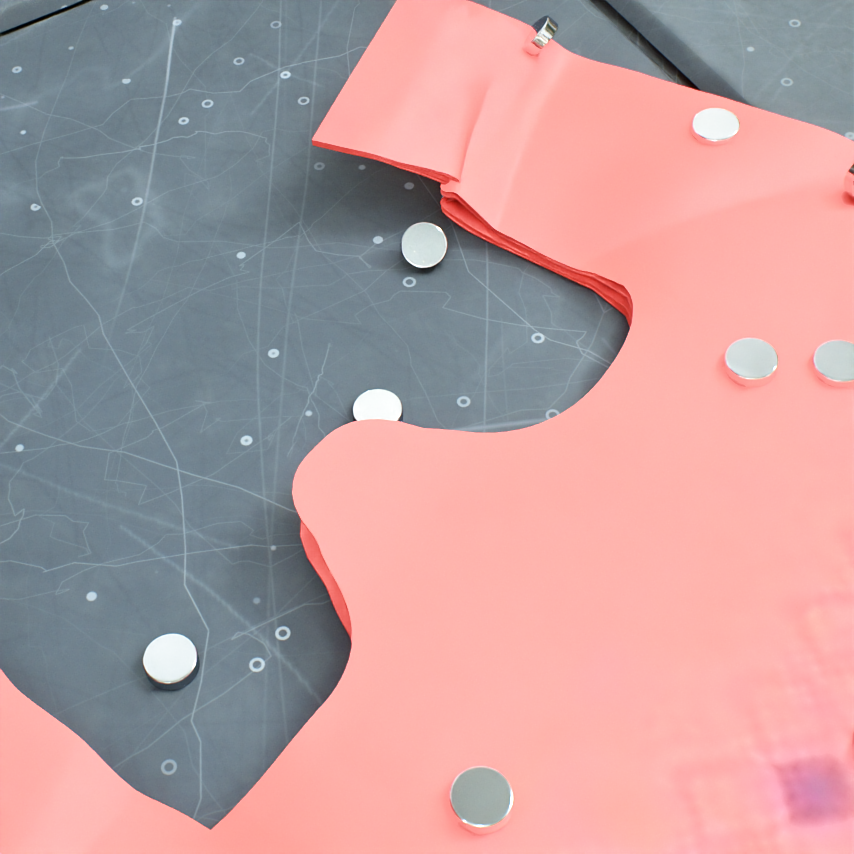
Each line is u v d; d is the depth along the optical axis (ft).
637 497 1.188
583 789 1.030
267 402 1.332
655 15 1.588
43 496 1.294
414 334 1.362
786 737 1.046
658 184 1.378
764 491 1.185
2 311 1.426
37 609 1.228
